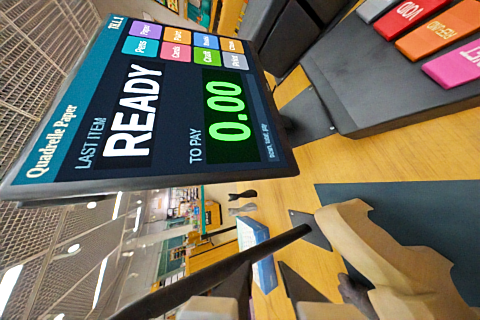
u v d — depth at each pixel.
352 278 0.170
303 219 0.236
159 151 0.095
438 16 0.094
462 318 0.068
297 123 0.257
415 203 0.126
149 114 0.106
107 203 3.639
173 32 0.167
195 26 3.429
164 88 0.122
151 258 5.212
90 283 3.049
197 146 0.103
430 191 0.118
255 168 0.105
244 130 0.119
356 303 0.139
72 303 2.572
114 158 0.086
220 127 0.115
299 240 0.250
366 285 0.157
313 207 0.226
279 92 0.316
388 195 0.142
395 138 0.140
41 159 0.078
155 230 6.656
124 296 3.959
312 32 0.214
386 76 0.118
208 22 1.430
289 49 0.239
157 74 0.127
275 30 0.207
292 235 0.195
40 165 0.076
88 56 0.120
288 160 0.116
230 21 1.371
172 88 0.124
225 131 0.114
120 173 0.083
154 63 0.133
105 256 3.656
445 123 0.114
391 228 0.139
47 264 1.414
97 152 0.086
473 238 0.100
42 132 0.084
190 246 4.228
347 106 0.140
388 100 0.115
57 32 2.125
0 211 1.525
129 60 0.129
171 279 4.522
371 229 0.114
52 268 2.132
